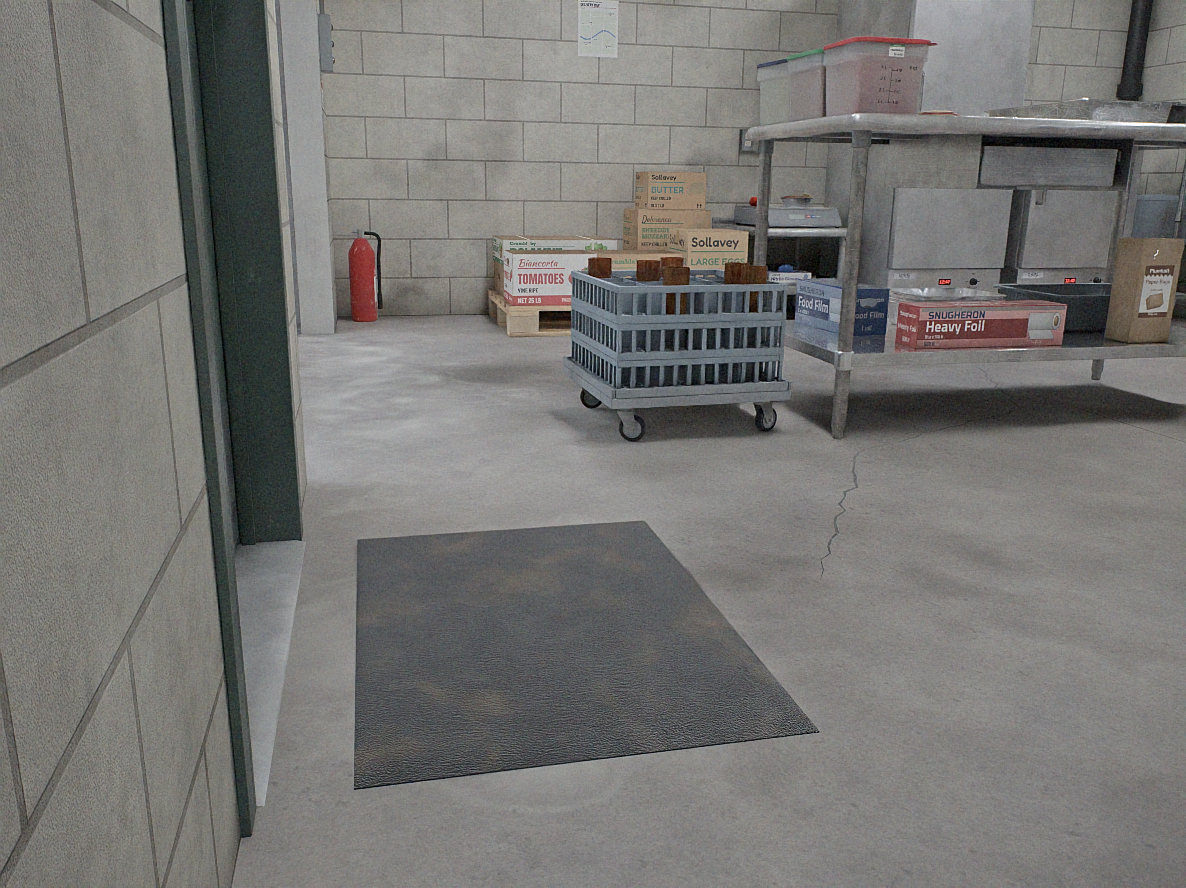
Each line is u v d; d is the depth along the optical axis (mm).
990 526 2079
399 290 5175
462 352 4117
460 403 3165
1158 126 2717
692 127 5313
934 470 2488
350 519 2065
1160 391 3519
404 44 4873
